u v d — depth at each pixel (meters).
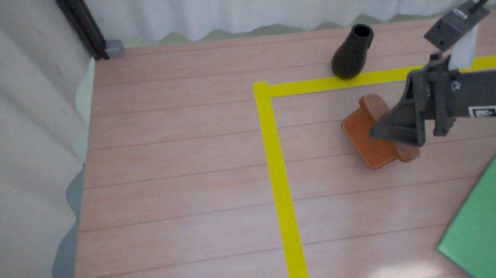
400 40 0.703
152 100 0.615
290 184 0.543
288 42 0.694
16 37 0.451
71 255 1.304
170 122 0.593
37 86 0.456
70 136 0.555
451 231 0.505
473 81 0.384
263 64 0.664
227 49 0.680
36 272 0.439
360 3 0.686
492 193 0.536
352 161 0.566
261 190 0.536
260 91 0.632
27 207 0.403
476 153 0.580
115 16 0.624
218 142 0.577
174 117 0.599
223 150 0.569
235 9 0.647
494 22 0.731
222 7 0.650
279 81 0.645
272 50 0.682
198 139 0.578
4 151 0.399
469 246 0.495
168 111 0.604
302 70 0.659
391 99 0.630
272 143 0.578
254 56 0.673
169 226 0.505
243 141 0.579
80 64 0.616
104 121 0.590
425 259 0.494
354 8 0.680
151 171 0.547
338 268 0.484
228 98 0.622
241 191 0.535
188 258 0.484
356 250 0.497
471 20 0.367
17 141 0.412
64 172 0.512
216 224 0.509
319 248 0.496
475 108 0.386
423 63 0.675
